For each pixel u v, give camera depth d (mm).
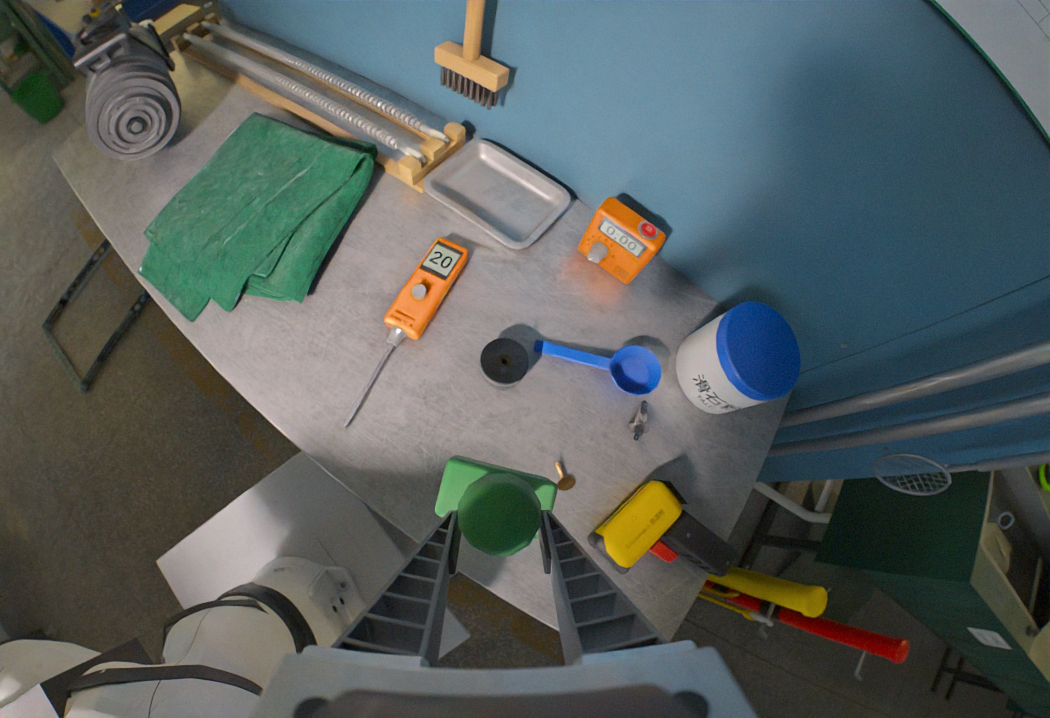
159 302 359
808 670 1217
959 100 151
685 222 427
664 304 485
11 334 885
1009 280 206
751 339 372
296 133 406
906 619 1370
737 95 270
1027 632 448
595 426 427
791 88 236
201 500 994
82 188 360
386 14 371
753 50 229
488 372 388
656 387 421
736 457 451
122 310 1061
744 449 456
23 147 1047
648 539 366
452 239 451
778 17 195
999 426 303
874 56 173
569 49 318
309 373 381
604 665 51
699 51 256
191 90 439
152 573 882
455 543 123
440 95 462
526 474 167
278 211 387
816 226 322
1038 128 119
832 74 205
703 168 354
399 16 367
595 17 275
